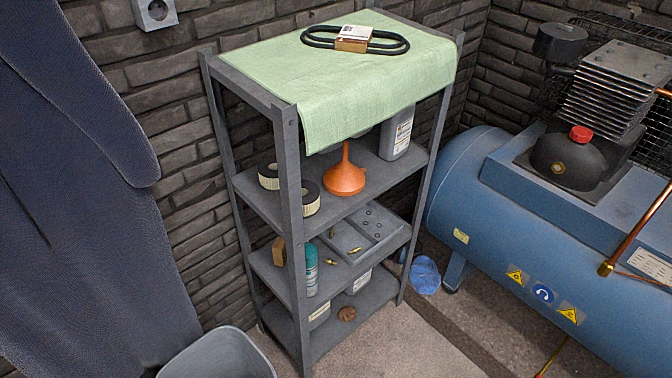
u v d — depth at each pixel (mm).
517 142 1358
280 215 1060
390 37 1007
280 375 1605
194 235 1228
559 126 1221
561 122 1211
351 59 924
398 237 1483
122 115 779
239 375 1455
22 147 709
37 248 833
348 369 1627
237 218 1251
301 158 1235
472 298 1703
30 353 974
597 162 1107
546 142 1178
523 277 1306
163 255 1098
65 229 854
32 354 979
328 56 935
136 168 856
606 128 1119
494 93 1821
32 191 770
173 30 863
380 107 890
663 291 1068
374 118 893
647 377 1127
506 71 1732
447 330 1687
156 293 1153
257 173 1181
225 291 1475
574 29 1101
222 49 965
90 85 712
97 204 878
